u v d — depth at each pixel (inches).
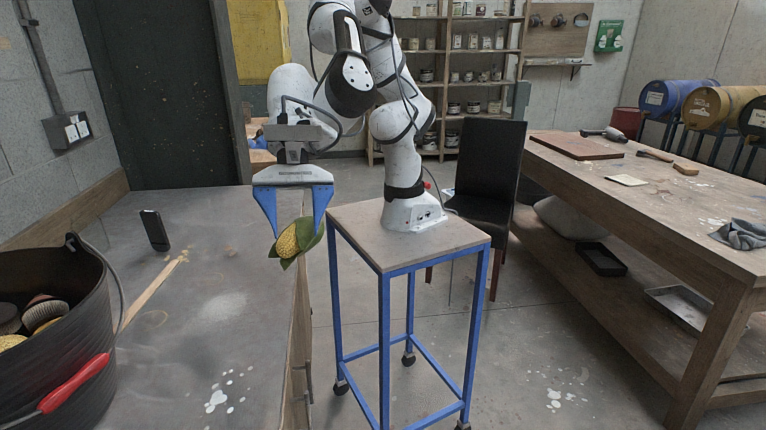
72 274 27.06
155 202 56.20
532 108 202.37
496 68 185.18
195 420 24.28
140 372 27.77
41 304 25.55
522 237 104.72
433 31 180.08
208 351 29.58
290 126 23.47
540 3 180.84
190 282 37.88
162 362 28.61
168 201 56.51
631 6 188.40
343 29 29.76
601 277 84.23
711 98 133.02
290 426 34.44
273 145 27.67
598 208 74.30
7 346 23.17
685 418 57.90
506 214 89.51
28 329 25.23
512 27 181.77
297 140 23.76
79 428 22.46
